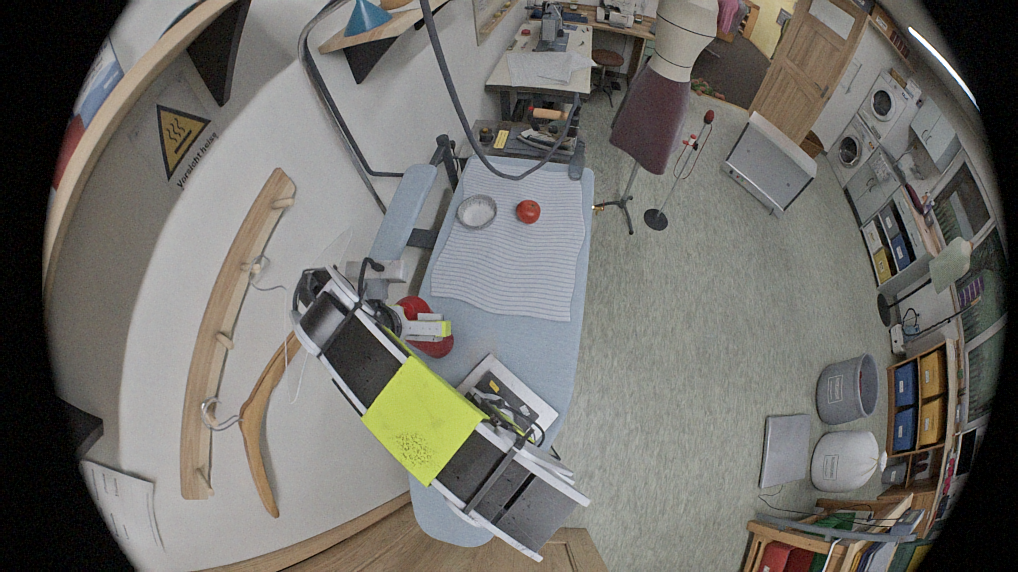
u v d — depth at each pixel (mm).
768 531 863
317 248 566
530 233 789
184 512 136
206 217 269
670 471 1278
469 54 1140
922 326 1035
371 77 587
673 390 1463
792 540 661
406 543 767
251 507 310
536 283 730
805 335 1535
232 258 324
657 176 2089
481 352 663
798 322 1581
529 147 997
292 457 479
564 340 672
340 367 221
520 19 1837
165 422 170
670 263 1781
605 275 1752
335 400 671
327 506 578
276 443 435
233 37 140
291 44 315
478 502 172
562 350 663
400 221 688
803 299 1649
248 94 278
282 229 450
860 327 1509
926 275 1023
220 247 308
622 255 1806
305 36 289
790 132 1887
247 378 377
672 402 1436
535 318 695
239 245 336
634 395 1464
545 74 1400
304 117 429
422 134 946
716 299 1674
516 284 729
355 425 768
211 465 246
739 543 1012
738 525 1072
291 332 473
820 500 969
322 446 599
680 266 1772
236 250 331
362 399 208
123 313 118
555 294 716
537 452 217
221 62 164
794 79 1624
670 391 1462
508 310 702
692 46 760
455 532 492
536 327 686
